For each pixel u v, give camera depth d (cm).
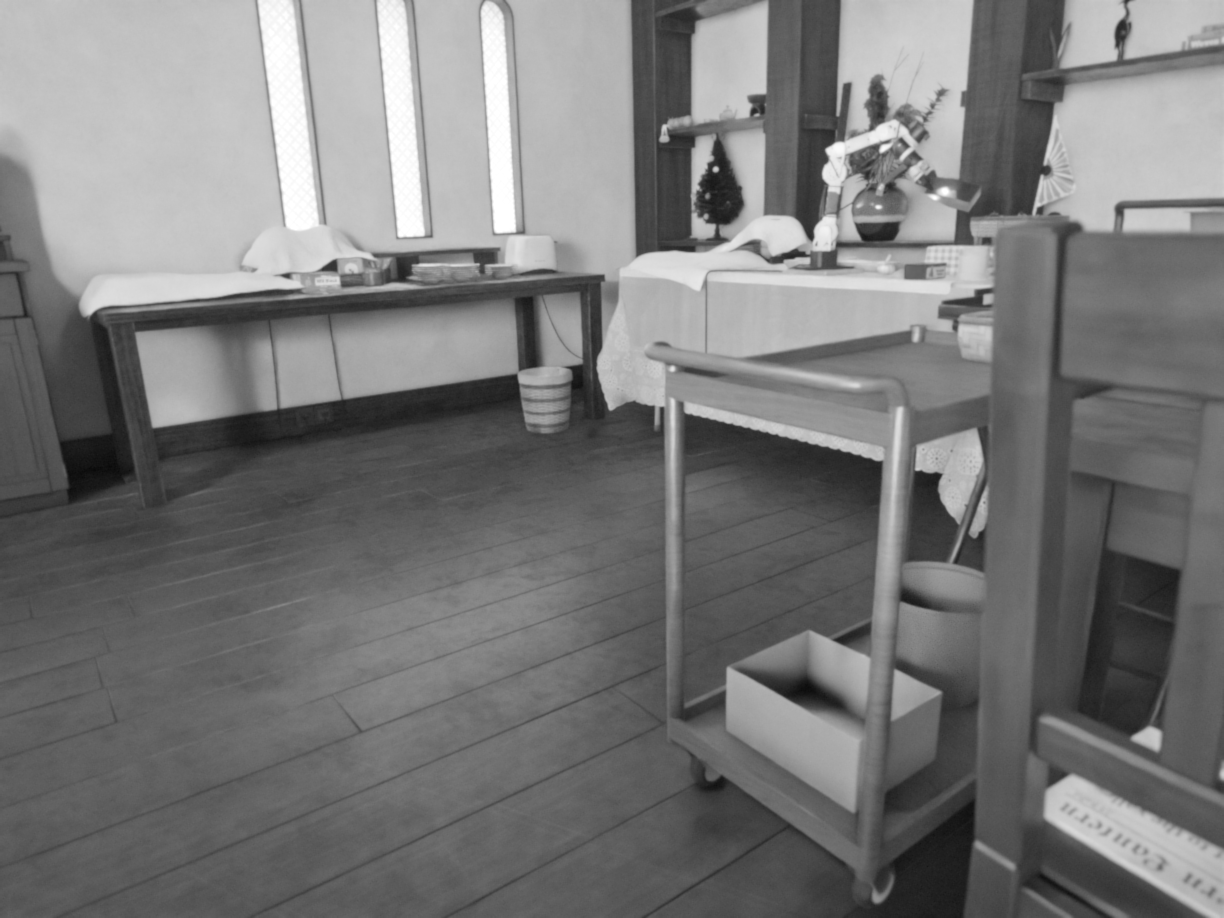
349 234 396.0
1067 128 316.2
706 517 273.9
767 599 214.1
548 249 414.2
